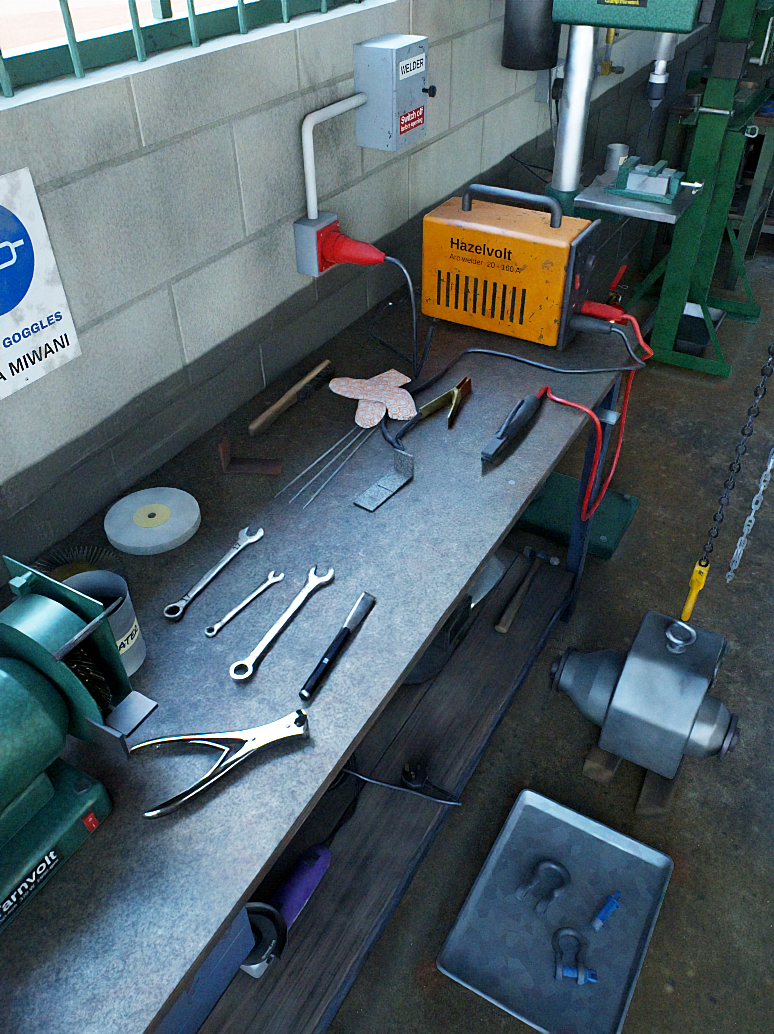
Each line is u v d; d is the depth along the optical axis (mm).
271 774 954
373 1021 1557
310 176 1492
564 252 1583
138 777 953
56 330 1137
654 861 1784
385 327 1825
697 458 2954
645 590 2440
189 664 1083
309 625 1135
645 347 1720
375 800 1740
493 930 1681
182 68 1187
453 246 1698
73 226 1110
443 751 1832
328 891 1590
